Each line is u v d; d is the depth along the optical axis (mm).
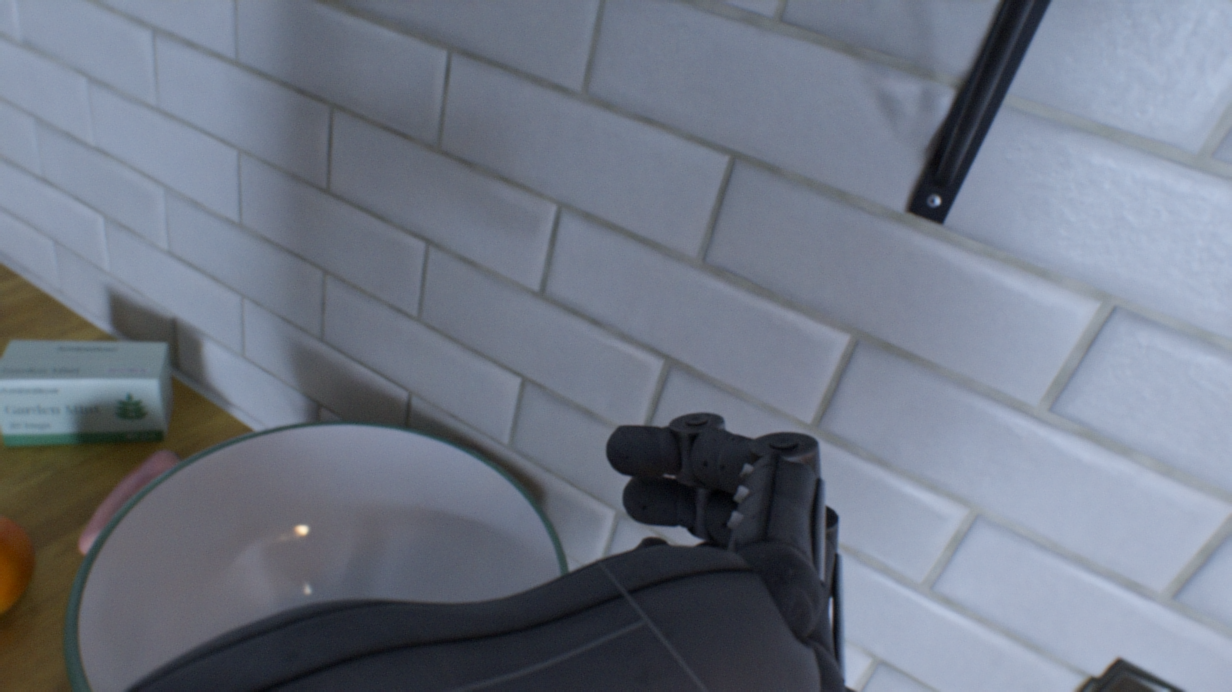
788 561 102
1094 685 432
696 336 471
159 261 726
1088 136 338
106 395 659
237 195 640
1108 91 326
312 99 559
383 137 535
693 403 490
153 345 704
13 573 510
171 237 703
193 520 519
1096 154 337
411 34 496
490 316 547
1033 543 419
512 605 89
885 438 435
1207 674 396
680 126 428
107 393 659
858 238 401
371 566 595
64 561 579
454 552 591
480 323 554
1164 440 366
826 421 451
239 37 566
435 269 557
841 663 115
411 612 84
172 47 607
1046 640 434
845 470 456
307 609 83
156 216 701
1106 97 327
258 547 561
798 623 100
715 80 407
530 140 476
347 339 634
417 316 590
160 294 747
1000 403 401
